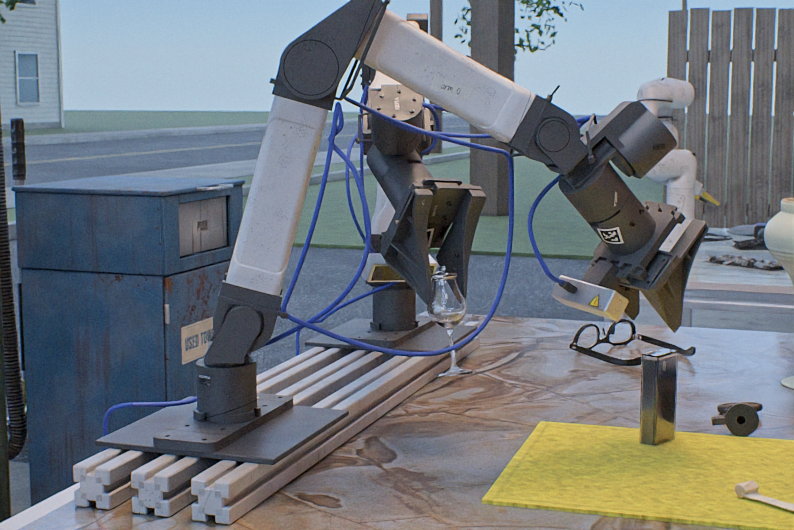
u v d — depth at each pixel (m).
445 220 1.399
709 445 1.386
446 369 1.777
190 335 3.407
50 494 3.488
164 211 3.244
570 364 1.818
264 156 1.253
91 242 3.329
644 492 1.223
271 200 1.259
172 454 1.224
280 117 1.241
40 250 3.386
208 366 1.276
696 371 1.773
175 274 3.343
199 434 1.237
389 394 1.567
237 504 1.153
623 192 1.297
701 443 1.394
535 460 1.329
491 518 1.160
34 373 3.453
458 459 1.347
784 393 1.643
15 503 3.662
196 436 1.229
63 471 3.463
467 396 1.626
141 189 3.279
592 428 1.456
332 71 1.225
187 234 3.390
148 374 3.330
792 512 1.164
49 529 1.131
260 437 1.263
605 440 1.405
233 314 1.254
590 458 1.336
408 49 1.248
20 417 3.537
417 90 1.269
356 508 1.188
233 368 1.273
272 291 1.263
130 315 3.325
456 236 1.399
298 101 1.238
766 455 1.348
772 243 1.645
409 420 1.507
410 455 1.362
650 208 1.368
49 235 3.370
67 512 1.177
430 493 1.233
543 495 1.213
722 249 3.610
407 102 1.394
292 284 1.253
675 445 1.386
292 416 1.344
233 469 1.196
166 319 3.283
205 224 3.483
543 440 1.405
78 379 3.407
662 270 1.312
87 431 3.419
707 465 1.311
